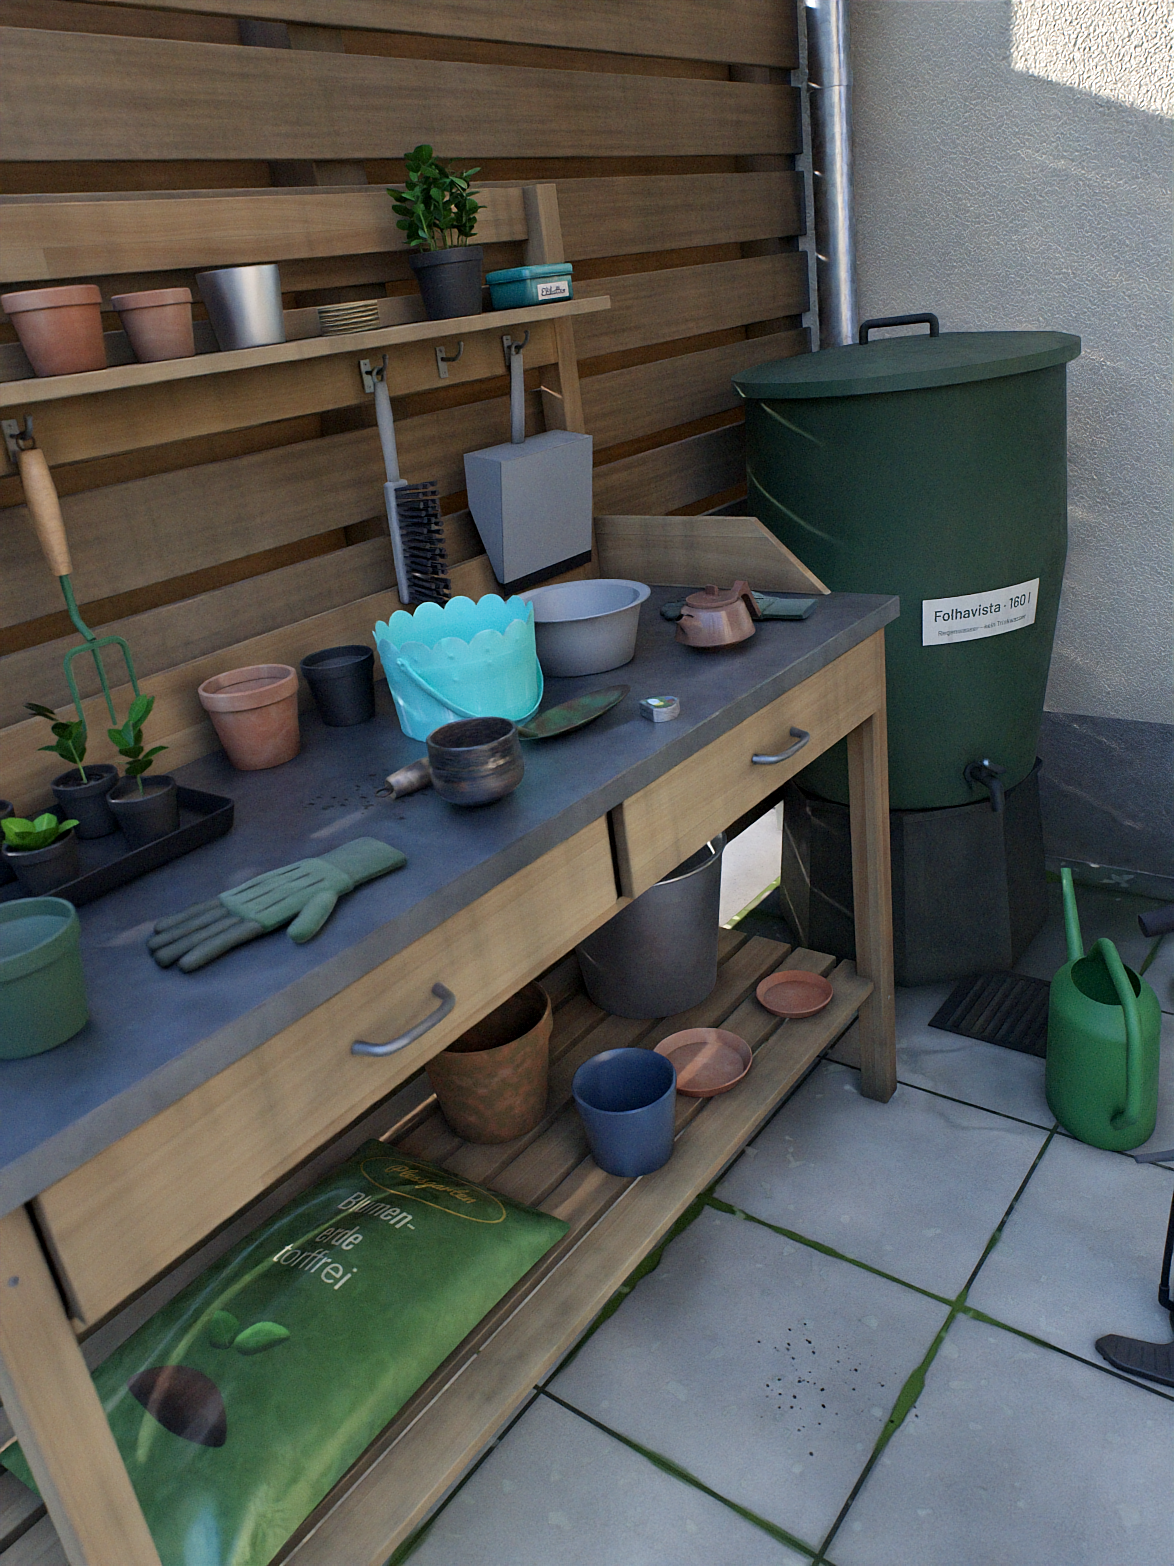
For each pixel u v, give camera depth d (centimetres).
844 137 227.8
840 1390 149.1
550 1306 136.6
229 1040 85.6
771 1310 161.6
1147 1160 134.0
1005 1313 156.6
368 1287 131.4
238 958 94.2
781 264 241.1
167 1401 122.7
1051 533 199.7
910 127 227.7
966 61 217.8
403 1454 121.6
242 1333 127.4
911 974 225.6
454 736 119.2
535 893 111.8
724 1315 161.8
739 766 139.0
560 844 113.8
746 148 225.2
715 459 232.4
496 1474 144.5
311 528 157.7
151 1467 117.6
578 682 148.9
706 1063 173.7
